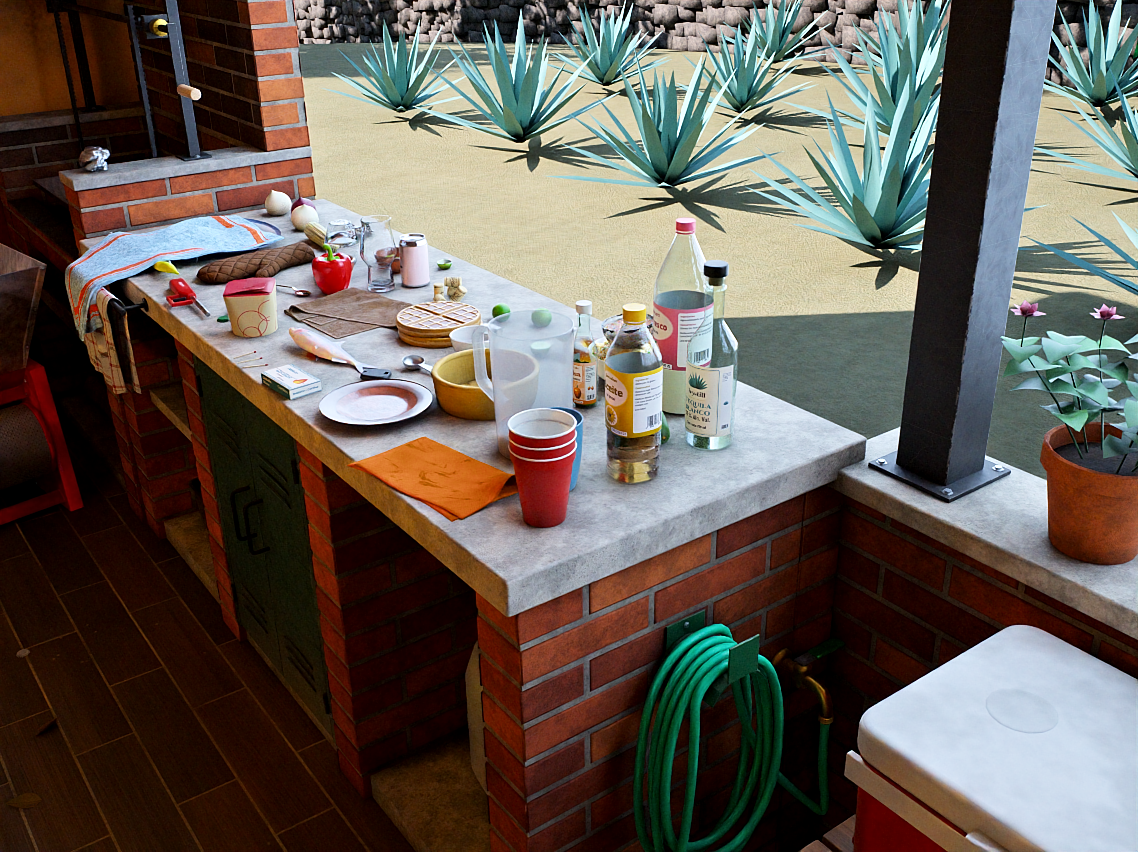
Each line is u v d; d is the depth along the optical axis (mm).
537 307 2494
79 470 3795
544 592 1547
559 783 1742
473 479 1757
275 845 2276
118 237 2977
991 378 1757
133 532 3415
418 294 2590
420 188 7395
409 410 1962
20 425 3384
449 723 2455
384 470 1792
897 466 1848
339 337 2338
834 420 4058
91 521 3481
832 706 1909
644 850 1878
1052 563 1591
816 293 5337
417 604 2288
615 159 8097
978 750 1357
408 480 1760
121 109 4015
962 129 1591
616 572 1653
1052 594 1578
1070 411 1570
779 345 4736
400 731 2382
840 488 1862
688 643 1753
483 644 1680
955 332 1692
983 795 1290
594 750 1761
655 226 6456
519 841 1769
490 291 2600
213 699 2695
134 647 2888
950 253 1662
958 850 1322
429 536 1662
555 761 1713
